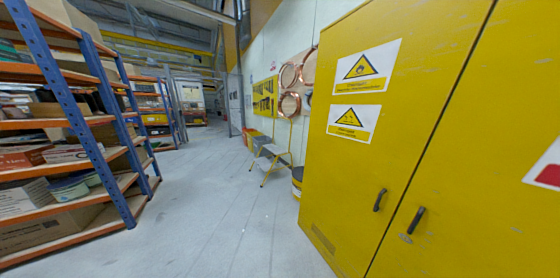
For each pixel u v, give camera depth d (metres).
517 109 0.228
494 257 0.268
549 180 0.213
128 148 1.007
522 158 0.230
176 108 2.652
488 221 0.268
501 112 0.240
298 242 0.856
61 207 0.715
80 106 0.766
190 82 4.804
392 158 0.398
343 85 0.506
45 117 0.699
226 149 2.588
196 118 5.260
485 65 0.248
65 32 0.689
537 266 0.231
